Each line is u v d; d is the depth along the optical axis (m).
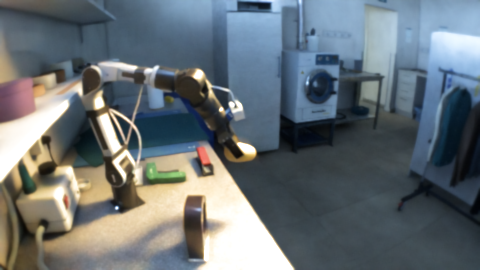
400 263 1.415
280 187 2.471
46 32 0.985
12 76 0.676
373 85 5.186
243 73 2.765
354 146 3.274
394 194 2.185
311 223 1.947
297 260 1.597
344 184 2.441
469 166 1.460
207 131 2.851
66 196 0.643
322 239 1.763
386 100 4.726
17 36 0.701
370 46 5.051
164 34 3.069
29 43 0.807
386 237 1.679
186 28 3.123
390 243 1.612
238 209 0.760
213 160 1.068
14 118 0.425
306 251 1.667
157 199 0.813
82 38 1.654
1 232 0.497
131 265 0.548
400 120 4.228
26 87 0.442
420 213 1.863
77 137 1.350
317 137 3.422
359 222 1.890
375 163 2.796
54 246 0.576
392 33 4.246
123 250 0.593
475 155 1.339
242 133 3.000
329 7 3.579
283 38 3.541
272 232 1.884
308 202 2.214
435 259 1.359
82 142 1.250
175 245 0.620
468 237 1.448
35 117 0.435
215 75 3.224
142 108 1.871
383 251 1.553
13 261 0.481
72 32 1.428
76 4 0.848
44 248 0.563
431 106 2.070
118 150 0.714
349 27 3.795
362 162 2.844
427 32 4.112
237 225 0.692
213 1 2.880
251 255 0.584
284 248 1.715
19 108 0.432
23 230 0.617
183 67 3.280
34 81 0.715
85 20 1.443
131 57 3.042
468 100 1.527
